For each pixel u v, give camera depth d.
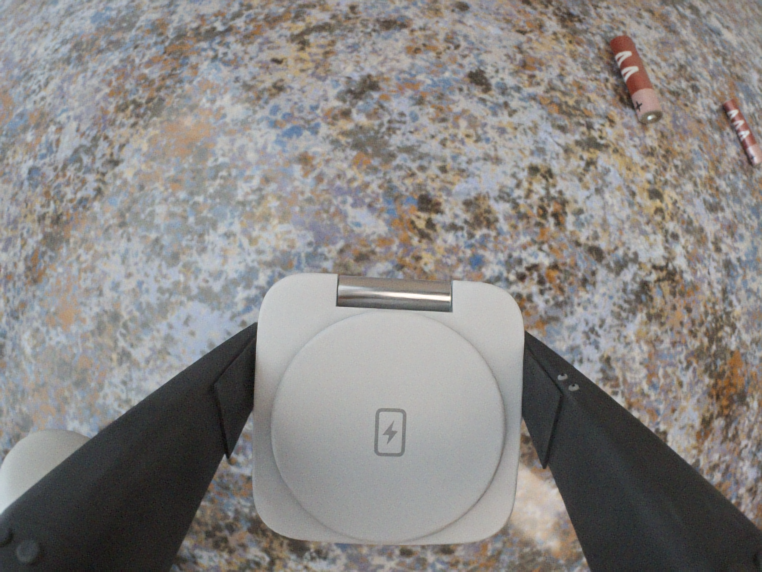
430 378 0.126
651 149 0.185
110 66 0.175
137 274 0.160
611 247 0.174
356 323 0.128
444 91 0.181
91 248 0.160
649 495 0.060
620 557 0.061
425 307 0.135
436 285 0.135
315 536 0.119
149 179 0.167
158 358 0.155
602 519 0.071
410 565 0.148
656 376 0.166
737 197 0.186
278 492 0.121
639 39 0.198
